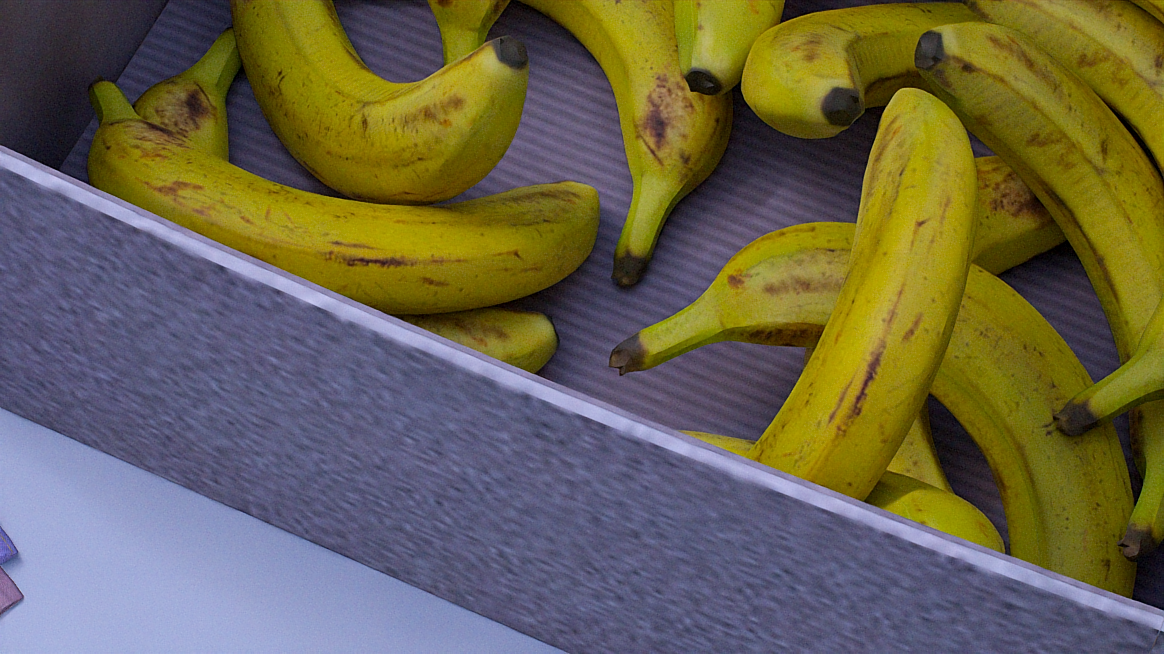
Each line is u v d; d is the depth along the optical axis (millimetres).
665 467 592
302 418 664
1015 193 757
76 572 734
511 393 593
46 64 754
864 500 662
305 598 730
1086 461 699
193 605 729
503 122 702
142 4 801
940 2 817
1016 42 725
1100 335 762
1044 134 728
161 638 724
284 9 776
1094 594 568
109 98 759
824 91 688
